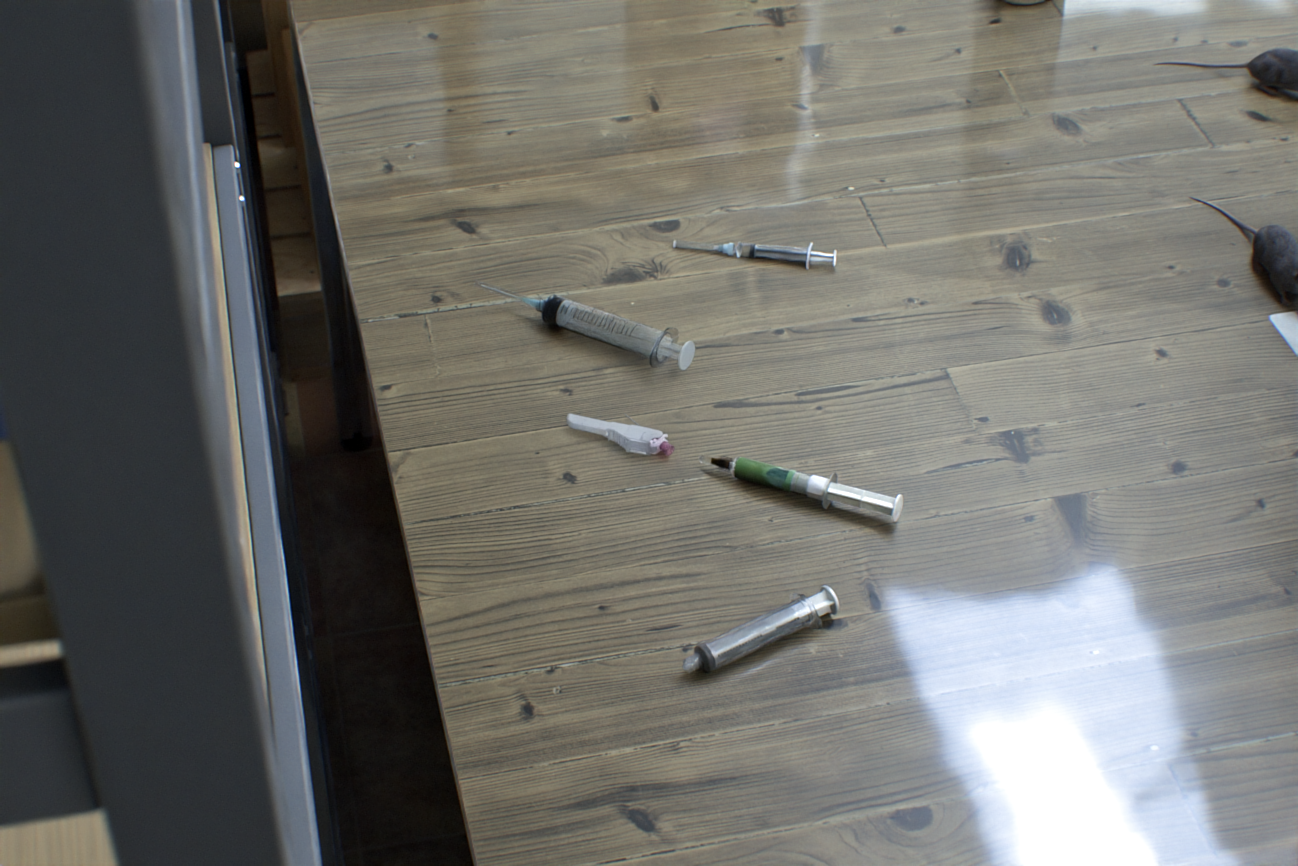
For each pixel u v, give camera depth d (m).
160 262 0.416
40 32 0.381
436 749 2.276
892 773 1.227
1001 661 1.293
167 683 0.484
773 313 1.556
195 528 0.458
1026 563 1.357
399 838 2.185
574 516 1.392
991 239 1.625
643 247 1.619
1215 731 1.249
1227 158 1.709
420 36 1.860
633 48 1.842
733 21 1.876
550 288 1.580
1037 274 1.591
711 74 1.809
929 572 1.351
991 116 1.757
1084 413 1.469
